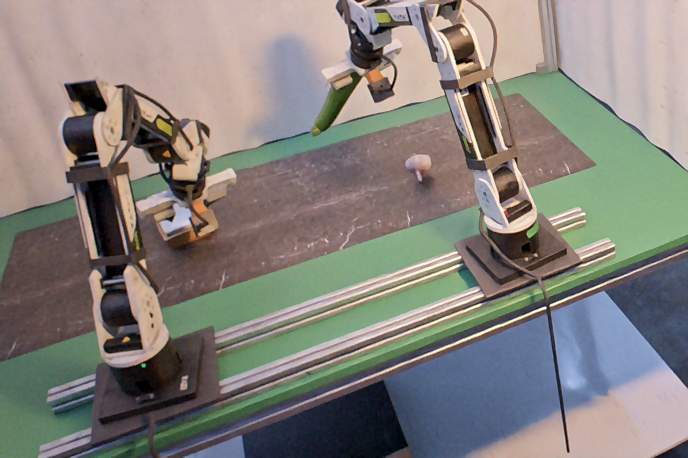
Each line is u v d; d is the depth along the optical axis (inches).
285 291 53.13
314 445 67.13
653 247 55.81
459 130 49.76
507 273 50.65
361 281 53.80
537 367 81.87
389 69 77.26
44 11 59.41
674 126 65.36
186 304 52.23
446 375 81.37
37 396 44.64
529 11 82.39
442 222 60.00
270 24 69.41
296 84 72.93
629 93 71.81
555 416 75.75
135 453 41.29
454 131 73.83
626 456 71.05
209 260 56.74
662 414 75.33
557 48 85.50
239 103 70.56
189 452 43.53
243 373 44.44
